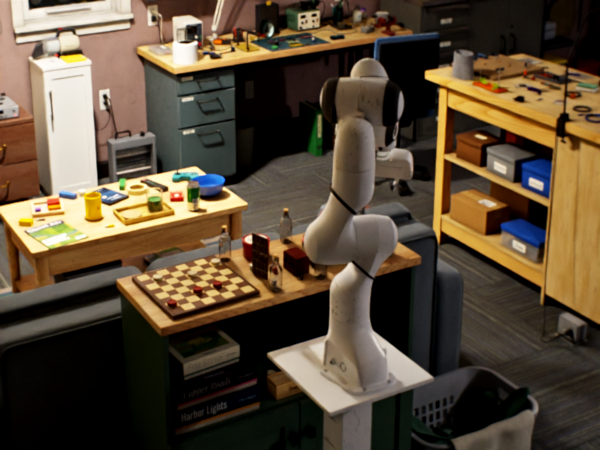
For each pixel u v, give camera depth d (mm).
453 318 3906
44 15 6374
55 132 6200
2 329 3126
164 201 4926
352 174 2584
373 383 2711
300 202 6303
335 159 2608
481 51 7378
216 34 6765
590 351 4597
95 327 3177
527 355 4576
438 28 7132
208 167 6453
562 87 5123
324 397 2682
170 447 2963
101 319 3191
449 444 3495
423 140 7343
